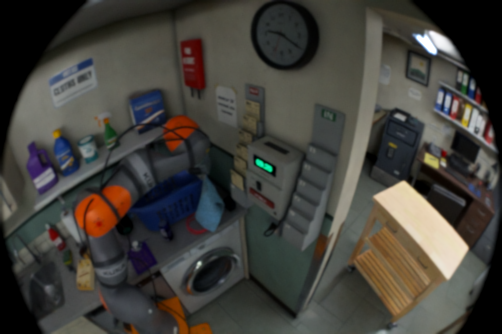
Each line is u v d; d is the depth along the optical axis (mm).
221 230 1430
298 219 892
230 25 777
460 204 1348
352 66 531
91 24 591
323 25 514
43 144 846
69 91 837
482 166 1745
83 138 988
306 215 871
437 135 2265
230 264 1655
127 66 1024
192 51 995
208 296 1745
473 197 1602
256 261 1699
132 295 713
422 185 2579
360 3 382
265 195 943
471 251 1803
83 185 1168
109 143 1064
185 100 1389
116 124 1168
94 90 956
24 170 789
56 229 1102
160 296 1343
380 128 3021
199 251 1388
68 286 915
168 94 1314
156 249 1167
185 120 720
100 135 1122
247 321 1684
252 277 1938
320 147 767
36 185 788
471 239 1744
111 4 431
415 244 1121
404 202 1368
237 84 946
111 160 1034
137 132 1210
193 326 1642
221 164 1405
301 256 1194
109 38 839
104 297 665
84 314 840
